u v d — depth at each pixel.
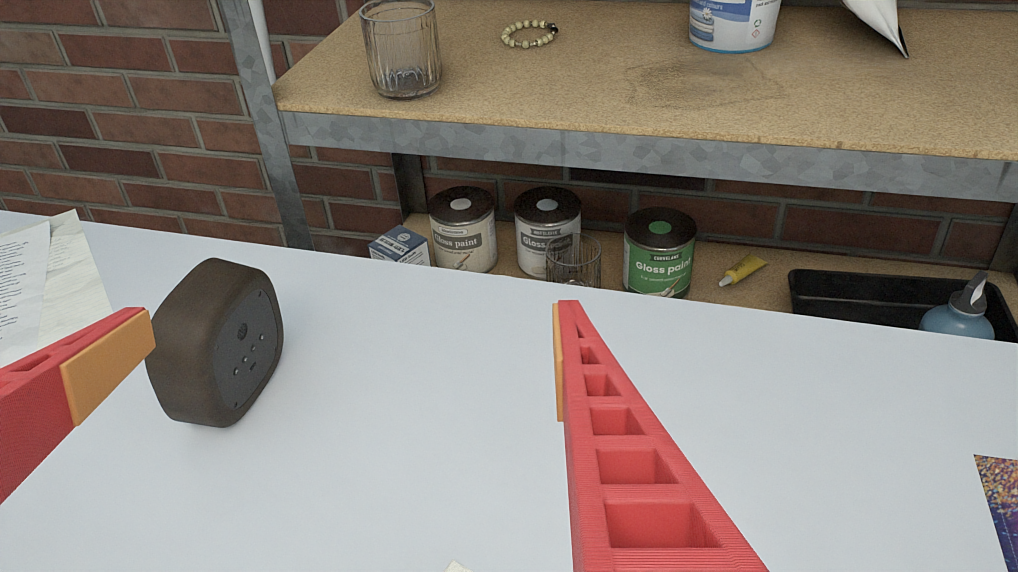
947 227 1.116
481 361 0.696
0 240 0.906
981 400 0.623
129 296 0.807
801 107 0.759
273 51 1.234
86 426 0.665
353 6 1.150
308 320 0.757
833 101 0.764
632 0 1.038
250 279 0.630
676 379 0.663
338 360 0.710
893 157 0.697
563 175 1.237
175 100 1.351
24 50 1.372
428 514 0.572
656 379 0.665
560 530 0.555
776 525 0.546
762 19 0.846
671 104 0.782
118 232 0.906
